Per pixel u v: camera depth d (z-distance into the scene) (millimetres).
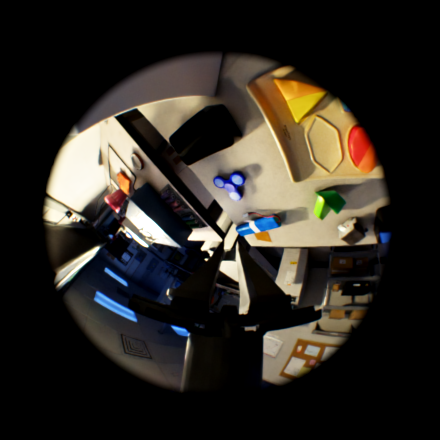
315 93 55
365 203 117
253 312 70
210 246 833
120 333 1151
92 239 832
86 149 289
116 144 314
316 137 105
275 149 162
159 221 439
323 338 782
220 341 50
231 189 257
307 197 194
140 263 5211
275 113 110
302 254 1484
